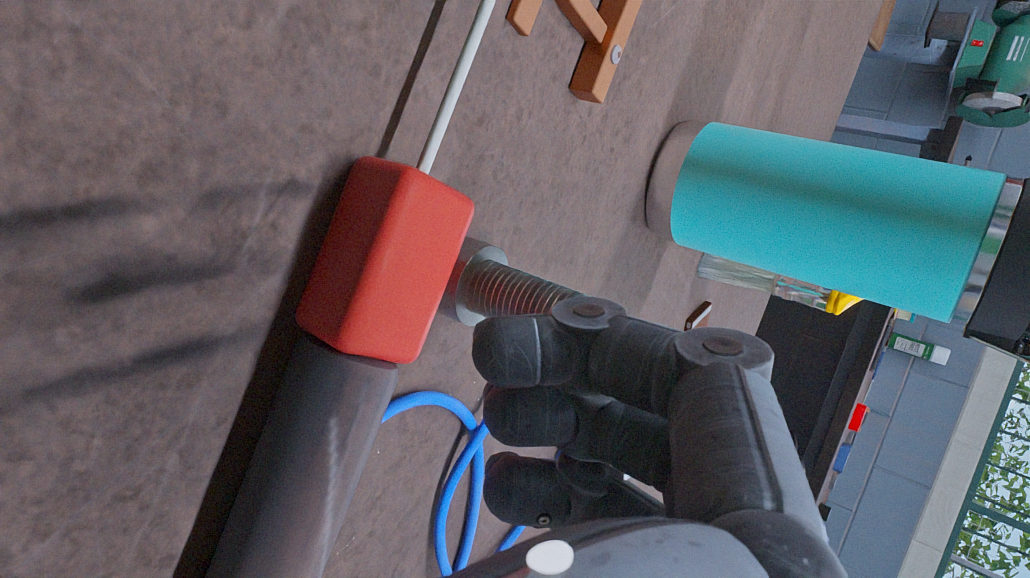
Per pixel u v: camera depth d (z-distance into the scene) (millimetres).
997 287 279
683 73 362
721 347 113
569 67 269
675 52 345
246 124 161
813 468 1954
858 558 2484
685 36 349
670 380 114
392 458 254
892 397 2530
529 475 142
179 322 163
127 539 170
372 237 175
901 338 2468
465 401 284
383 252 175
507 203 263
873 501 2495
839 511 2544
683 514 84
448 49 209
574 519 143
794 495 80
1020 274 273
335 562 245
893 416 2517
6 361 135
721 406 96
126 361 155
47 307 138
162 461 172
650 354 117
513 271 222
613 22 267
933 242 289
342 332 174
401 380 243
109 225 143
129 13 133
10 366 135
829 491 2502
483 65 225
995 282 279
